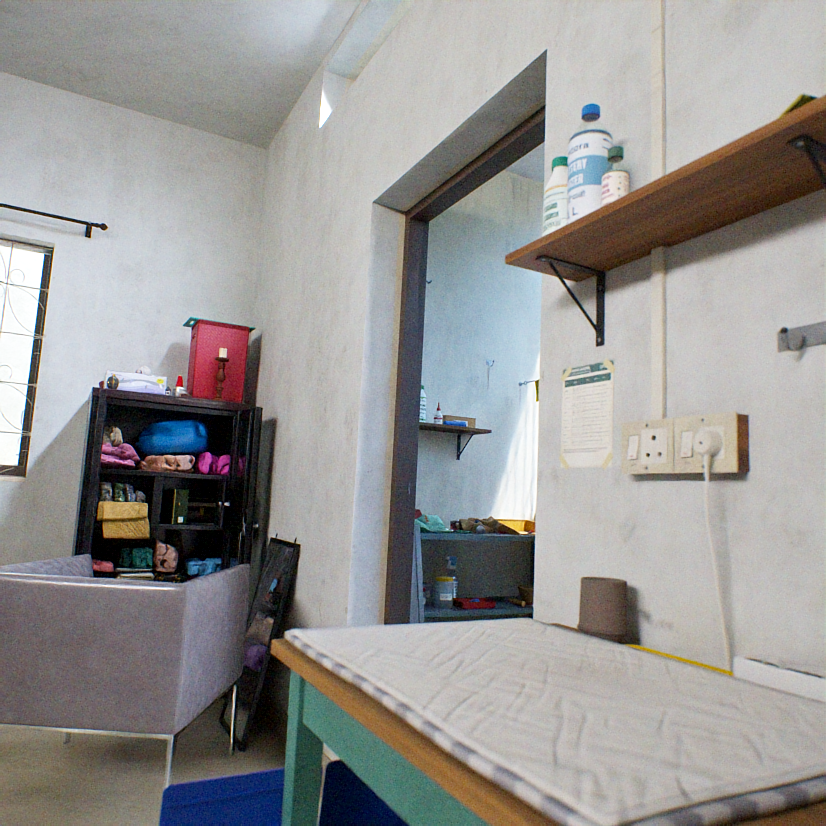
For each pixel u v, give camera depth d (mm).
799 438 943
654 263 1201
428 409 3744
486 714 666
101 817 2006
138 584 1976
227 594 2326
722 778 531
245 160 3984
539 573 1409
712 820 478
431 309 3813
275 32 3015
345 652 902
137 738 2653
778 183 940
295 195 3378
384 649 933
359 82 2714
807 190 956
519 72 1677
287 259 3383
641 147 1276
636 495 1197
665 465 1104
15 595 1977
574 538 1327
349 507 2345
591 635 1115
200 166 3850
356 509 2317
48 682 1934
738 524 1013
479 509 3847
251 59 3213
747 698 769
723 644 1014
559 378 1418
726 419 1011
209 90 3479
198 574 3317
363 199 2537
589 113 1271
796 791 523
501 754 561
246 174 3979
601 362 1310
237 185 3946
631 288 1261
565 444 1378
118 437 3227
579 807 468
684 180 945
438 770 587
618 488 1237
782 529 951
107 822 1978
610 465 1260
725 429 1011
